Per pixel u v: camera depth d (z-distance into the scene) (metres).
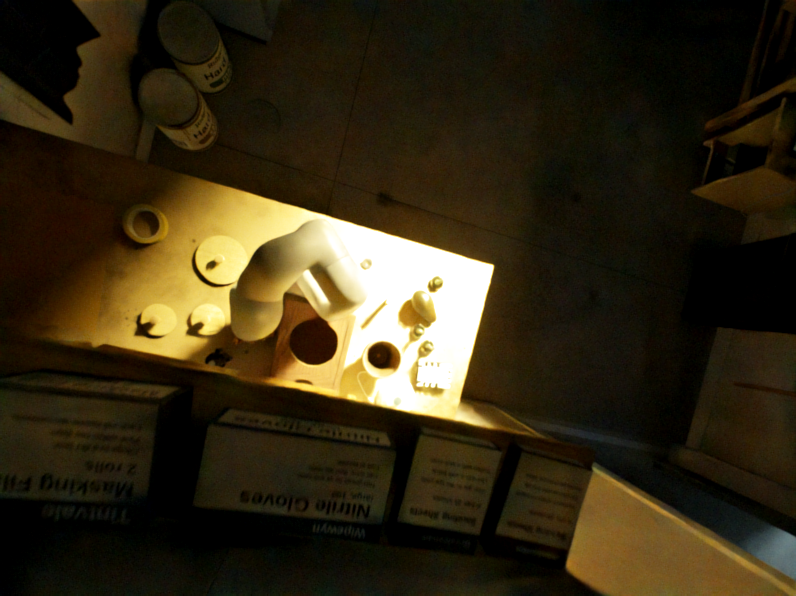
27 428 0.350
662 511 0.951
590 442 2.207
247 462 0.409
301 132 1.777
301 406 0.484
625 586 0.576
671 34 2.099
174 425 0.413
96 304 1.008
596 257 2.119
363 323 1.147
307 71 1.761
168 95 1.462
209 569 0.405
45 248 0.976
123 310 1.022
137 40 1.434
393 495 0.517
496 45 1.919
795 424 1.838
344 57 1.787
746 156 2.158
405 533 0.487
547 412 2.138
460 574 0.504
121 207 1.002
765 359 2.029
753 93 2.085
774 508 1.749
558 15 1.968
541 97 1.985
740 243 2.295
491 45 1.914
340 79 1.791
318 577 0.433
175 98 1.467
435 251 1.172
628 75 2.069
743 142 2.089
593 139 2.060
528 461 0.513
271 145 1.757
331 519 0.432
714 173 2.131
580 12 1.989
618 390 2.214
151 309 1.023
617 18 2.031
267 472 0.414
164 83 1.457
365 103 1.821
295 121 1.768
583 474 0.531
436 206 1.926
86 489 0.364
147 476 0.373
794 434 1.833
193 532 0.457
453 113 1.905
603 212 2.106
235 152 1.731
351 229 1.119
